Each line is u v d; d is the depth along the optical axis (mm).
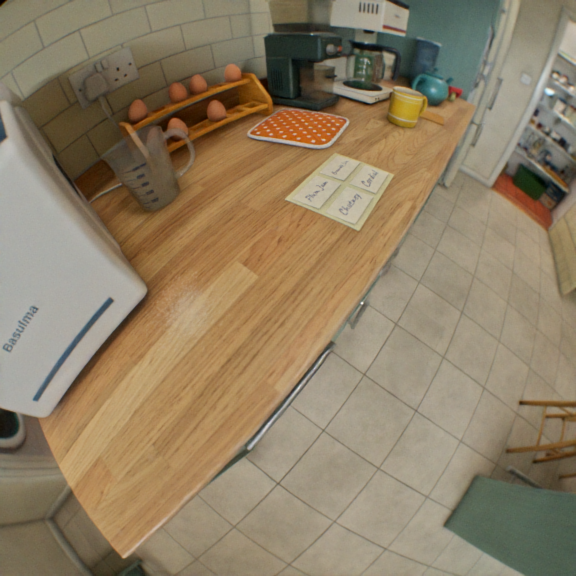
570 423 749
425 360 1086
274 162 386
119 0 132
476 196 1699
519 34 490
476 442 855
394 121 470
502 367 1020
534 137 1395
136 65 284
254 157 398
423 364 1077
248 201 337
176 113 442
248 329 246
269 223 314
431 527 675
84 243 155
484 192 1739
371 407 1001
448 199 1655
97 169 372
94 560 487
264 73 545
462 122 546
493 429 869
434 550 600
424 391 1014
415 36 610
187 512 765
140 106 315
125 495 157
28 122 104
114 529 133
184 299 265
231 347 237
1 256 90
